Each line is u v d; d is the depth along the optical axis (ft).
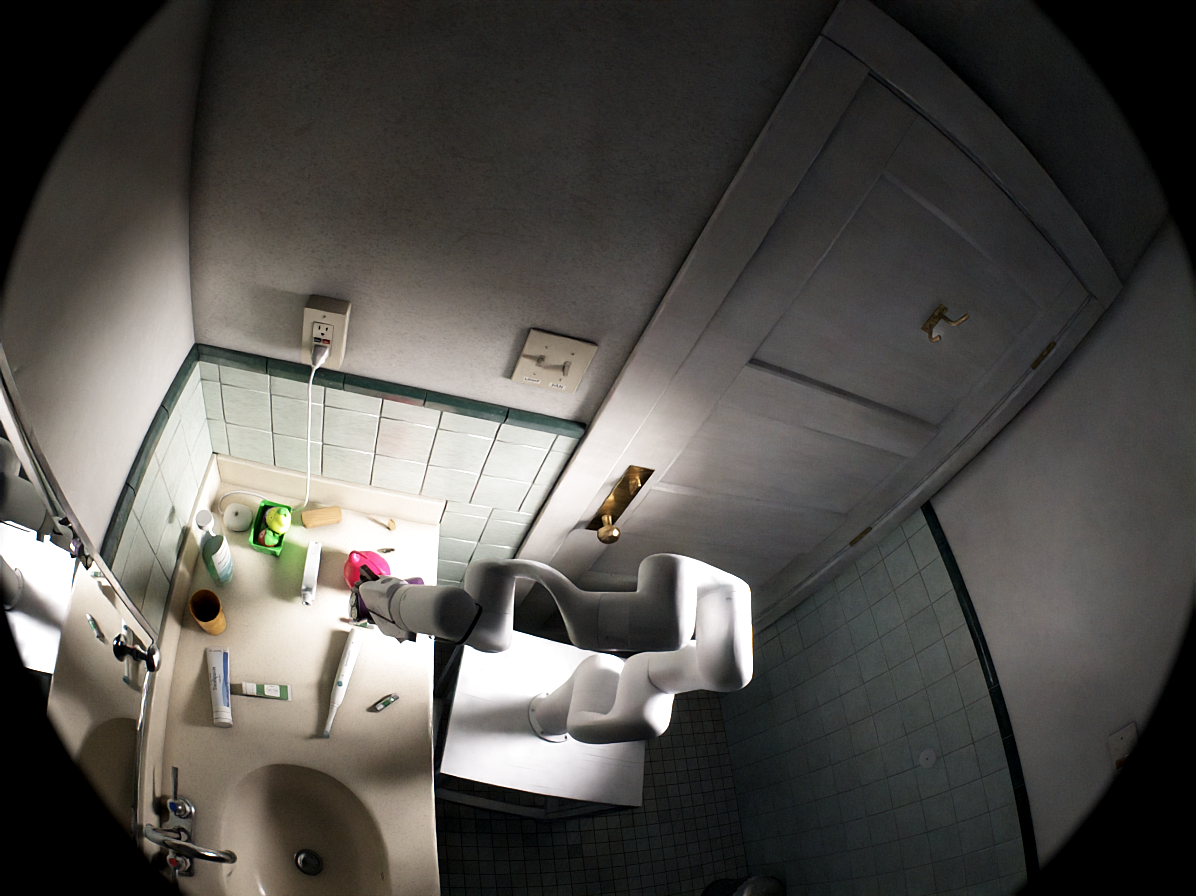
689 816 5.695
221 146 1.820
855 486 4.468
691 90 2.001
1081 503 3.117
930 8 1.587
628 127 2.122
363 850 2.585
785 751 5.592
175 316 2.226
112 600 1.194
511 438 3.471
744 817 5.791
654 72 1.931
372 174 2.126
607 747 3.734
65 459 1.325
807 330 3.129
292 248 2.320
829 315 3.052
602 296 2.793
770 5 1.684
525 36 1.761
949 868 2.995
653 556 2.570
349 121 1.911
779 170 2.245
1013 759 2.963
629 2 1.681
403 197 2.242
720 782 6.160
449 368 3.038
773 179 2.280
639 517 4.348
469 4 1.617
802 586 5.715
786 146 2.151
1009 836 2.626
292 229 2.244
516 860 4.662
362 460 3.482
